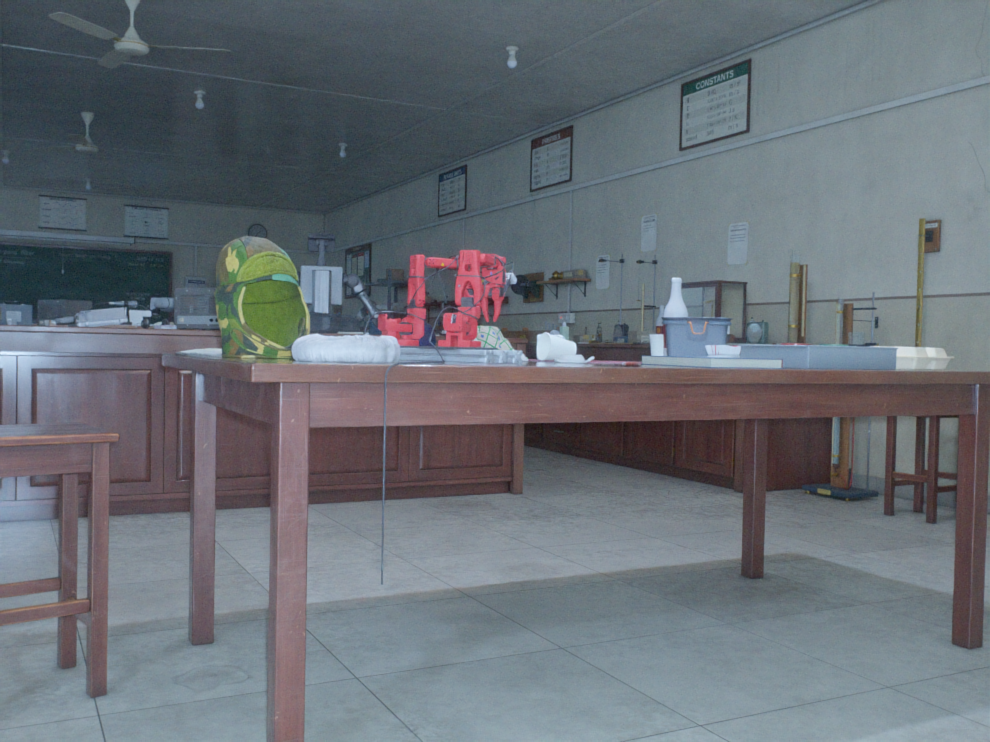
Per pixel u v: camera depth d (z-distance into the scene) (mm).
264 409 1961
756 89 6742
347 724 2110
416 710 2199
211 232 15021
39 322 6914
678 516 4850
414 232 12366
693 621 2972
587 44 6805
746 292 6818
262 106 8799
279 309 2407
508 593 3262
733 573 3628
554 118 9018
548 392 2090
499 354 2276
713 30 6451
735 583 3471
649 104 7863
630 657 2611
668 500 5361
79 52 7256
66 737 2009
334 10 6221
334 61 7347
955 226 5321
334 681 2376
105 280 14317
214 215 15033
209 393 2488
